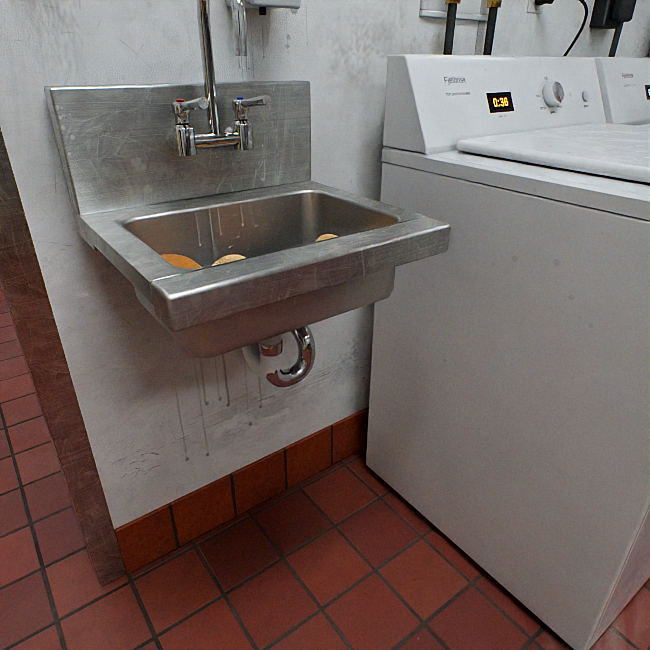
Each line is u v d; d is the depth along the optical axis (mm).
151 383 1022
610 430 807
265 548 1238
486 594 1136
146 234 780
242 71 892
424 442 1206
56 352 882
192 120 816
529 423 935
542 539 989
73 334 889
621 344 754
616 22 1445
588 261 760
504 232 864
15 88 708
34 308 832
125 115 754
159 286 535
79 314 882
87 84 758
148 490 1122
